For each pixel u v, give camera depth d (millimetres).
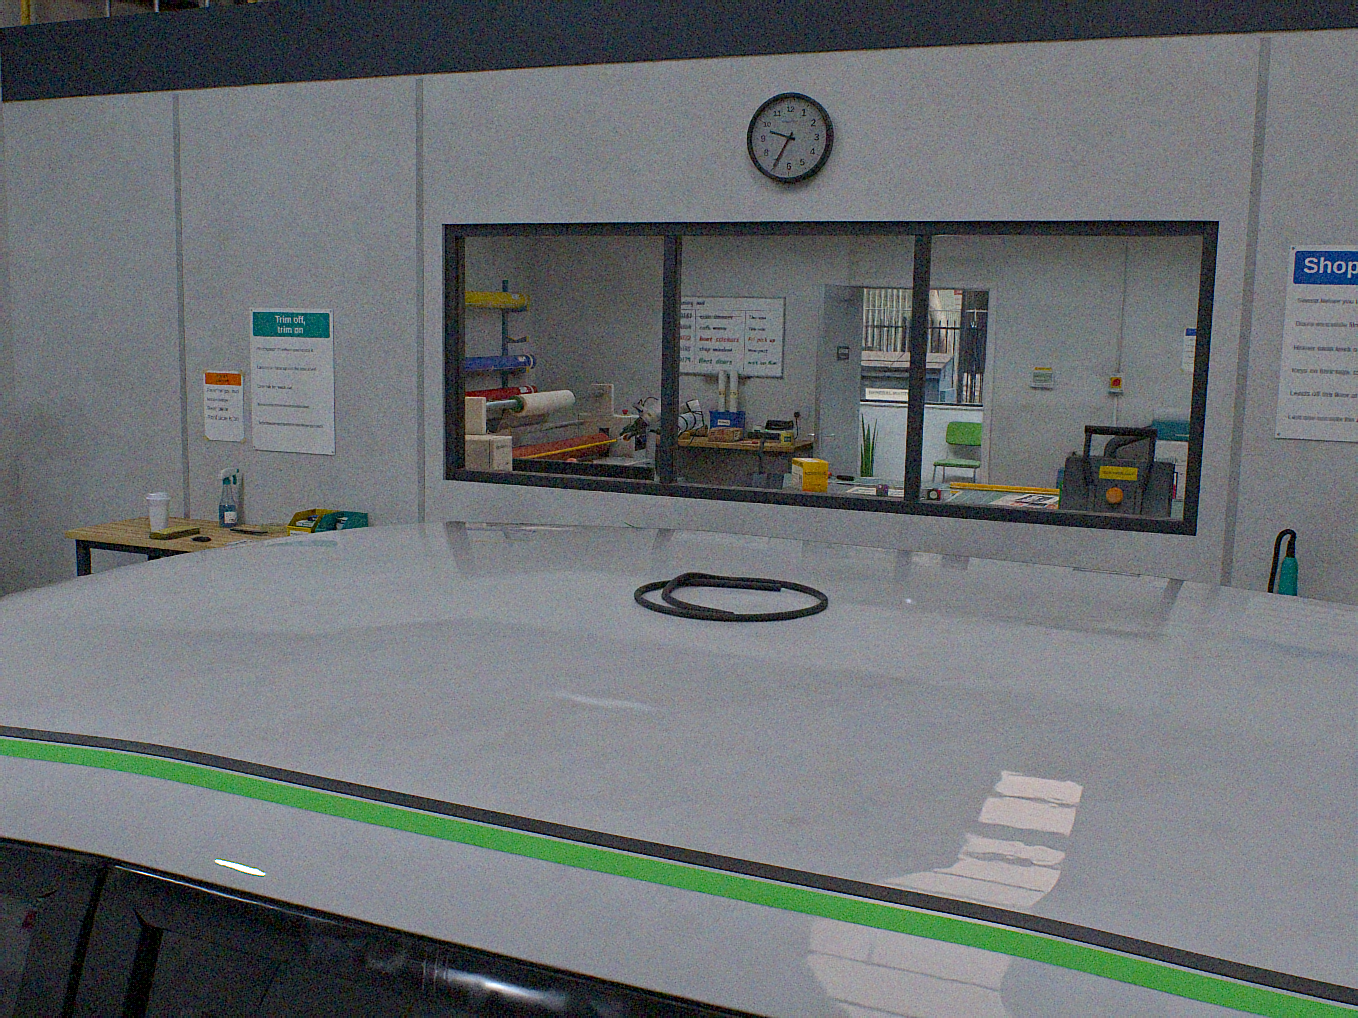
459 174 5103
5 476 6095
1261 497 4188
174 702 1183
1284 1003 762
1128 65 4172
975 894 859
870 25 4449
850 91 4508
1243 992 771
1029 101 4297
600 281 10509
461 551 1852
